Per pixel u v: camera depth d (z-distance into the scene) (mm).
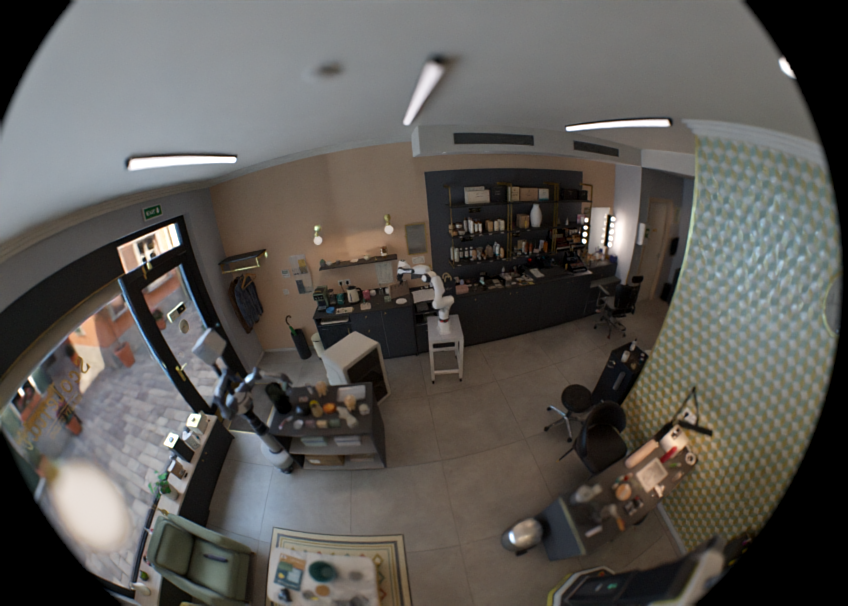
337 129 1853
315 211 2995
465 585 811
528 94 1118
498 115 1770
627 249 3197
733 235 564
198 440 1628
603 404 1448
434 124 2177
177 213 2021
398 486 1774
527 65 717
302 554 878
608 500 763
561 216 3327
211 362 1348
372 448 1802
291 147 2192
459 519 1402
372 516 1489
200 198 2453
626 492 714
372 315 3129
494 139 2299
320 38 471
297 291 3404
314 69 656
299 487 1718
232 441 2113
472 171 2972
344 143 2636
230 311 3013
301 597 535
